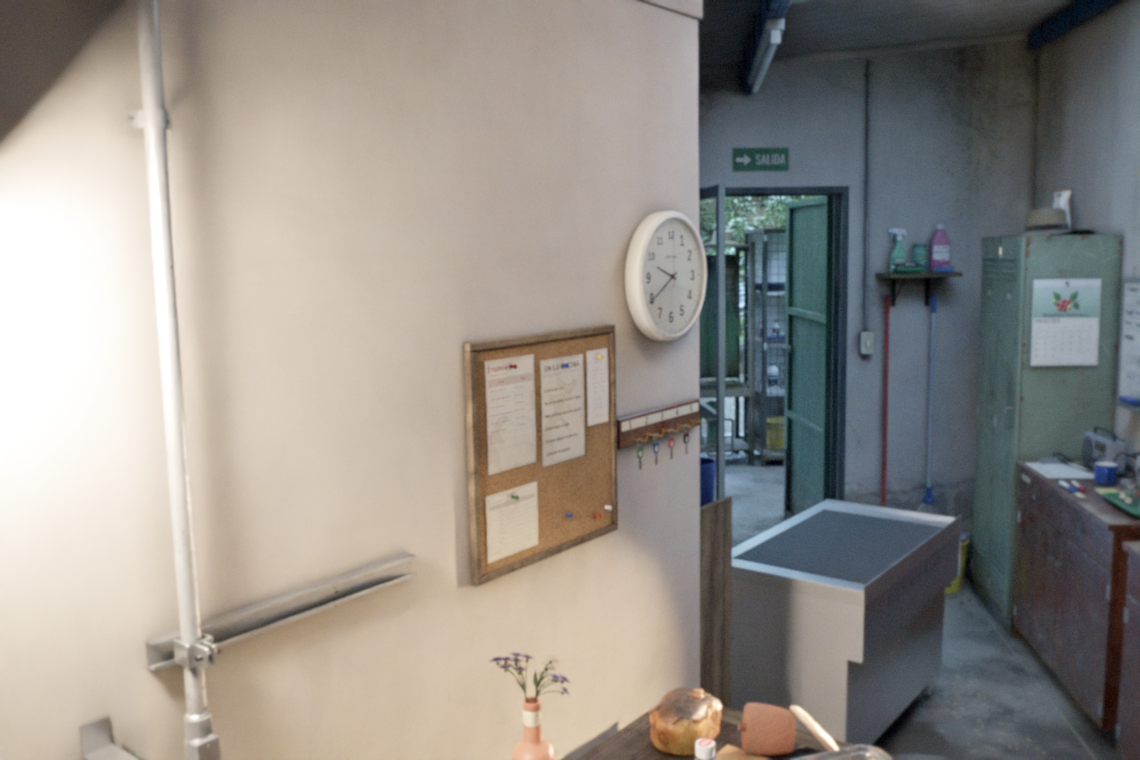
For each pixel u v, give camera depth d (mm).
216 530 1431
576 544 2097
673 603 2458
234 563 1459
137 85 1294
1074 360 4252
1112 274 4199
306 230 1523
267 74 1449
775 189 5174
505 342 1879
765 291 7758
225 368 1427
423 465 1752
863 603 3039
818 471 5794
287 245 1497
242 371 1449
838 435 5389
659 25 2248
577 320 2077
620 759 2074
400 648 1735
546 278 1988
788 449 6406
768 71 5091
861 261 5263
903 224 5259
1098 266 4202
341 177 1569
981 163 5256
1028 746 3481
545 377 1986
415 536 1747
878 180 5216
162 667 1353
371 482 1659
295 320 1518
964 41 5165
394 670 1727
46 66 1201
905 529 3724
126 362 1308
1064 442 4315
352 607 1643
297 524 1544
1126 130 4135
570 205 2034
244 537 1470
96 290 1270
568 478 2069
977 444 4918
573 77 2015
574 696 2154
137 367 1321
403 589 1732
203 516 1413
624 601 2285
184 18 1340
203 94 1370
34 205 1201
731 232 7895
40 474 1228
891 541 3579
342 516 1614
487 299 1855
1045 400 4302
